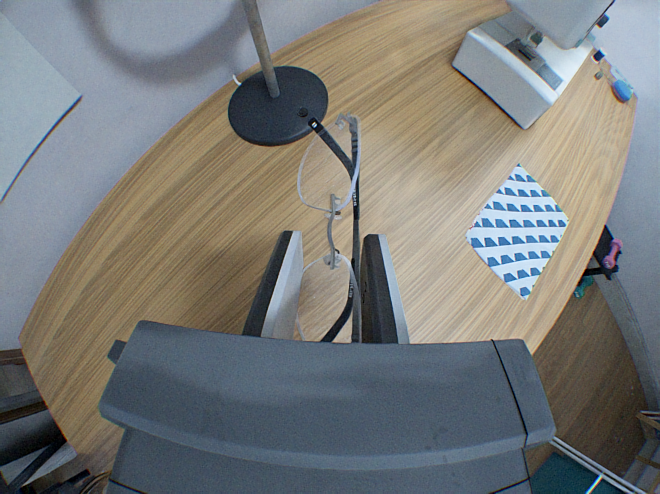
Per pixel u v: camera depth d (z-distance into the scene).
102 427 0.273
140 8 0.175
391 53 0.366
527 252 0.312
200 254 0.315
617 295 0.925
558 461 0.811
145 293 0.308
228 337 0.050
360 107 0.347
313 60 0.363
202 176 0.332
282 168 0.332
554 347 0.994
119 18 0.166
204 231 0.320
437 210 0.322
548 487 0.727
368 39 0.372
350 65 0.361
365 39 0.372
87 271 0.312
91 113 0.232
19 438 0.428
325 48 0.368
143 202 0.328
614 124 0.358
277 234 0.319
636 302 0.818
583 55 0.287
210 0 0.230
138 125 0.313
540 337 0.295
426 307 0.304
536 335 0.295
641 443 0.818
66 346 0.293
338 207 0.107
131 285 0.309
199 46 0.284
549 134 0.345
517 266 0.309
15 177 0.182
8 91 0.110
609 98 0.372
